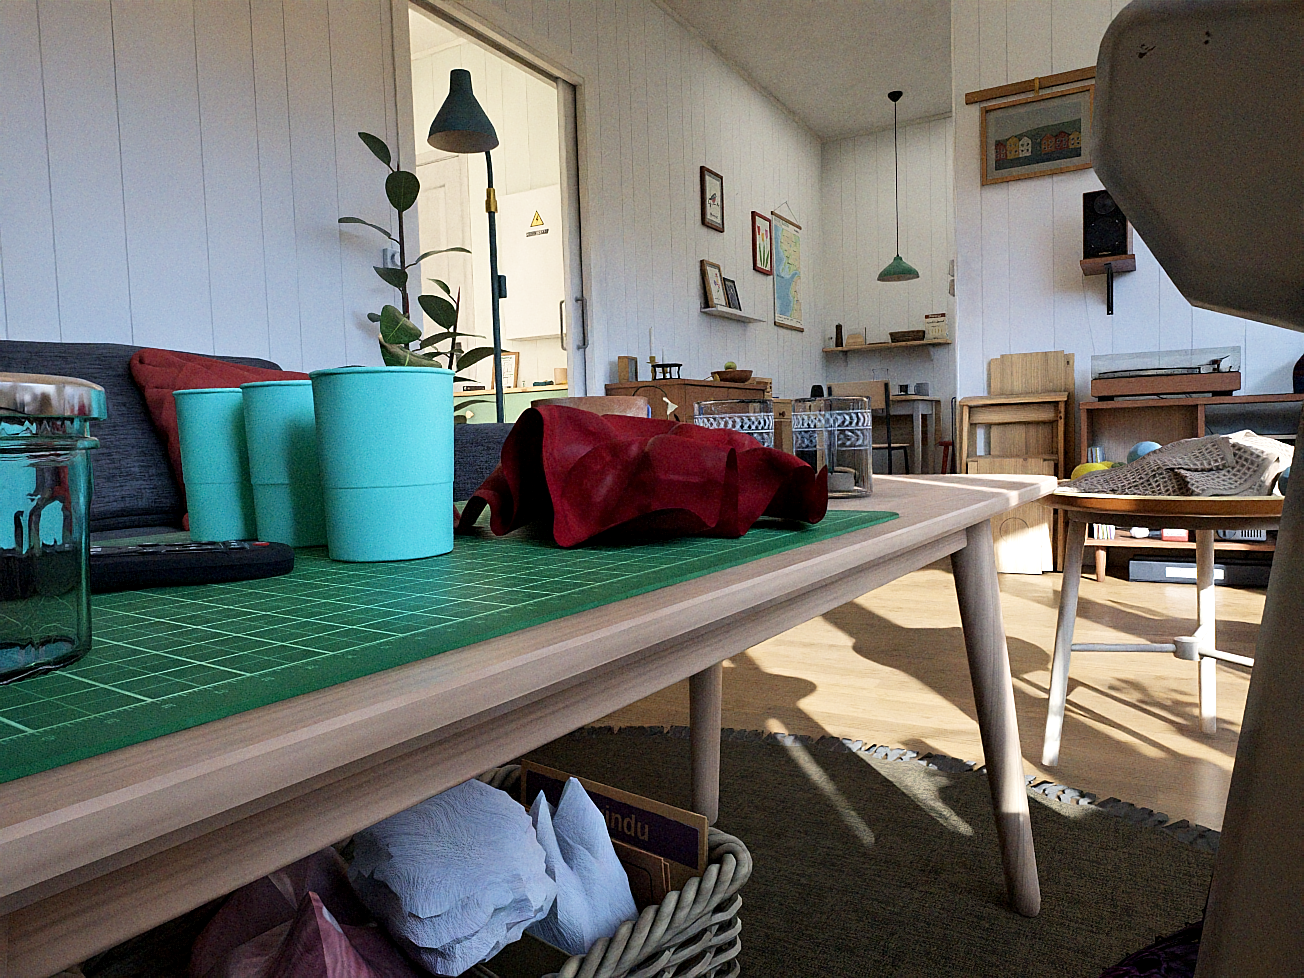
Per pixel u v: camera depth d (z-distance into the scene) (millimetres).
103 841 159
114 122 1950
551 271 4115
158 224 2037
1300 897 137
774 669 2028
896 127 5893
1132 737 1522
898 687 1857
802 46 4663
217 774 177
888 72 5044
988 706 951
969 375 3510
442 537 458
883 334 6045
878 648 2188
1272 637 139
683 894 610
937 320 5747
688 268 4391
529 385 4375
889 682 1895
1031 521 3191
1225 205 133
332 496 443
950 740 1536
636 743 1563
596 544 485
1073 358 3296
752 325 5103
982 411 3406
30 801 158
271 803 190
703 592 342
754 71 4967
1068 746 1490
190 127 2105
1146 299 3185
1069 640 1362
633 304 3921
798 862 1115
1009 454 3401
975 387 3501
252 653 256
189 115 2103
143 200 2006
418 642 263
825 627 2438
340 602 333
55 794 161
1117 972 242
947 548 871
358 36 2554
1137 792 1298
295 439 506
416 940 513
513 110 4314
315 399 445
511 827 585
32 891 151
